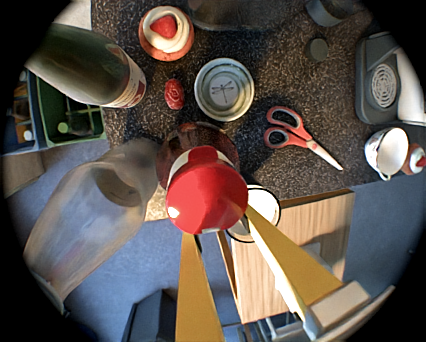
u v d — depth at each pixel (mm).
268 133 336
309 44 308
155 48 238
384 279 2041
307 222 465
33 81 490
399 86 334
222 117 307
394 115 361
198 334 70
